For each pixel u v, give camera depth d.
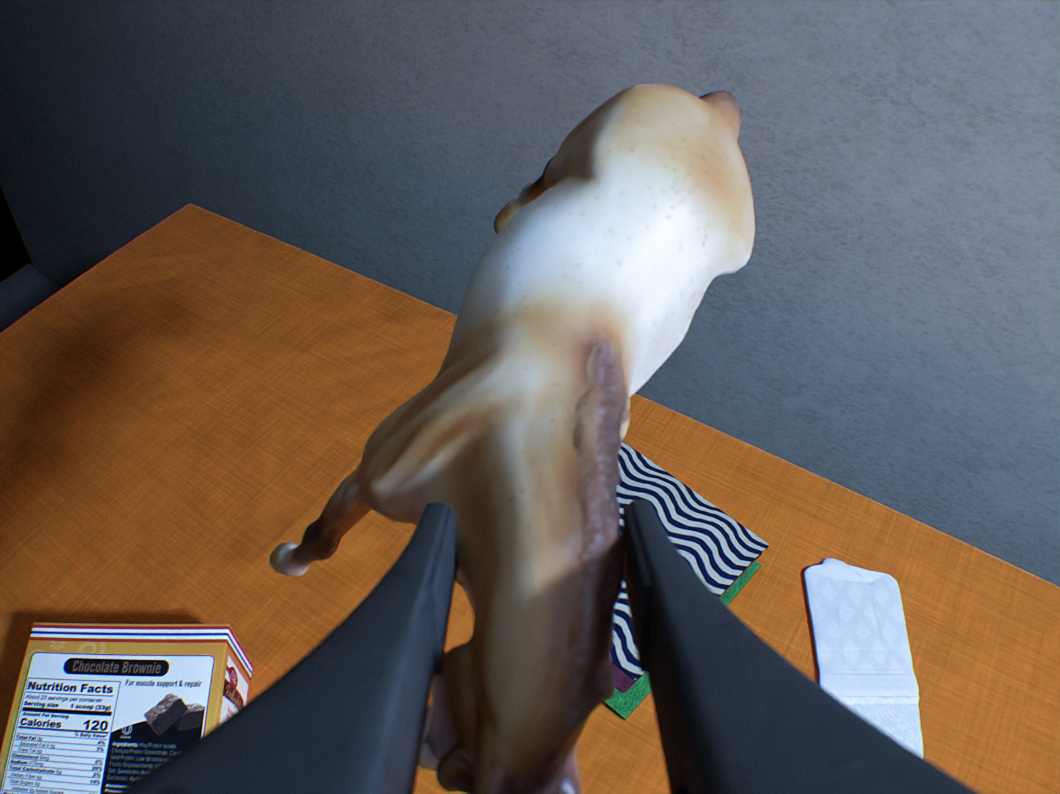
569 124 0.827
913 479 0.847
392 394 0.742
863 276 0.737
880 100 0.622
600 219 0.172
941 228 0.659
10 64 1.505
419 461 0.160
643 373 0.185
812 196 0.718
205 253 0.901
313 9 0.924
